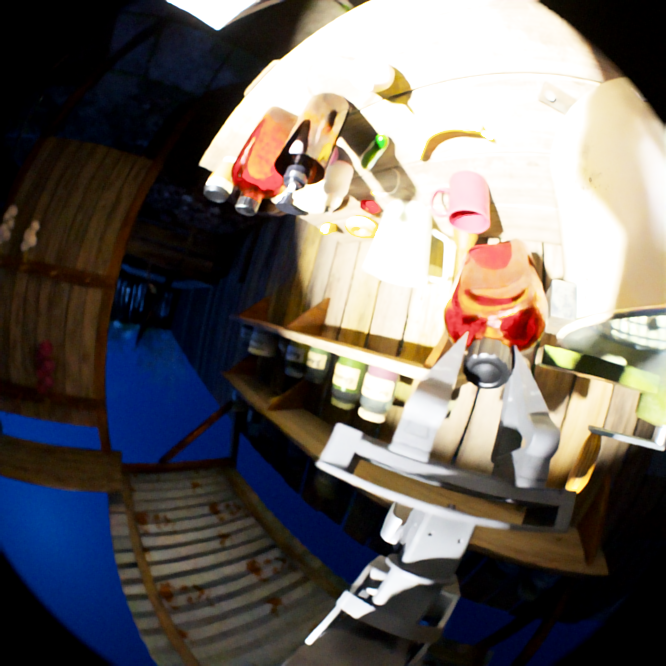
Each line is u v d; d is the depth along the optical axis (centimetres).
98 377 63.1
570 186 10.3
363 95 19.7
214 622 24.9
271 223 138.3
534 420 8.1
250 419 93.6
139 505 61.7
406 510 14.5
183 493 85.9
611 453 19.6
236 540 70.5
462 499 41.0
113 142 73.1
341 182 37.4
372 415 51.7
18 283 24.6
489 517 32.8
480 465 44.6
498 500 8.3
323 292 92.6
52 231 34.0
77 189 36.9
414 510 10.8
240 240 174.3
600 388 26.3
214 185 37.0
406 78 14.8
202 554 54.8
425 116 20.7
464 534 6.8
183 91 52.1
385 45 10.0
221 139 31.6
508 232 41.2
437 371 11.8
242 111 24.1
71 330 51.6
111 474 54.7
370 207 49.4
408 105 19.6
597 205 7.2
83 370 57.6
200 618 24.5
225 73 47.8
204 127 81.2
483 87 11.3
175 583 34.3
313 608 43.6
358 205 53.9
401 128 24.8
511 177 25.0
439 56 9.4
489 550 22.9
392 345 68.4
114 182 50.0
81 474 41.9
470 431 48.6
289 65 14.7
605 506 13.2
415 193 42.0
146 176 59.8
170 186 85.1
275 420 70.6
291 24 23.8
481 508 36.6
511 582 24.0
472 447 47.3
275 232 131.1
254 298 134.1
